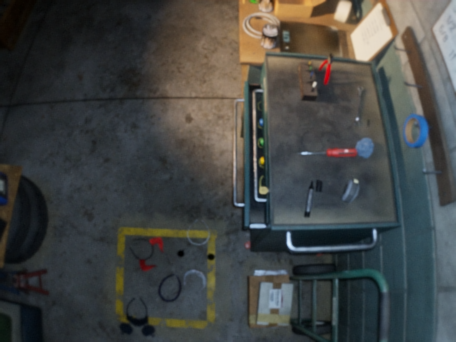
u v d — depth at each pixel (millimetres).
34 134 2177
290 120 1157
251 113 1398
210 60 2401
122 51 2424
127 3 2614
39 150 2137
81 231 1963
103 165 2113
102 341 1737
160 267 1913
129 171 2104
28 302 1780
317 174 1095
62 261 1892
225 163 2138
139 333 1771
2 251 1515
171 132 2200
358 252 1537
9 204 1607
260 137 1363
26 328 1508
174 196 2059
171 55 2412
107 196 2045
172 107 2262
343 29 1468
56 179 2070
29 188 1863
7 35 2351
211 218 2021
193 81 2335
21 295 1791
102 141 2169
